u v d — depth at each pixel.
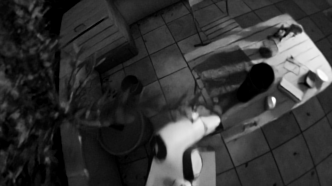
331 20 1.241
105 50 1.653
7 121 0.900
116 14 1.641
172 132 0.353
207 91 0.804
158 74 1.762
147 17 2.150
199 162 0.367
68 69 1.497
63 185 1.192
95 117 0.414
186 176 0.338
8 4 1.059
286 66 0.705
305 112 1.139
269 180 1.074
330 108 1.037
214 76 0.819
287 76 0.689
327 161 0.901
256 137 1.240
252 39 0.818
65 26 1.433
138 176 1.447
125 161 1.539
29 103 0.474
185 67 1.690
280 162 1.092
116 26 1.413
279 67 0.718
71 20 1.432
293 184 0.976
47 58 0.421
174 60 1.761
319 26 1.300
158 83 1.725
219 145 1.325
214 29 1.211
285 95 0.665
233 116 0.723
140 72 1.849
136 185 1.420
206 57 0.872
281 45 0.749
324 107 1.069
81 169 1.064
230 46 0.848
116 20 1.519
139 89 1.659
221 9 1.810
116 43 1.619
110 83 1.940
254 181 1.118
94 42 1.483
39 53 0.419
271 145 1.171
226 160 1.261
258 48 0.790
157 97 0.210
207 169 0.824
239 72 0.781
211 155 0.845
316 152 0.982
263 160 1.154
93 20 1.271
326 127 1.007
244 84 0.589
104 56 1.736
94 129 1.462
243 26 1.636
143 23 2.129
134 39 2.073
